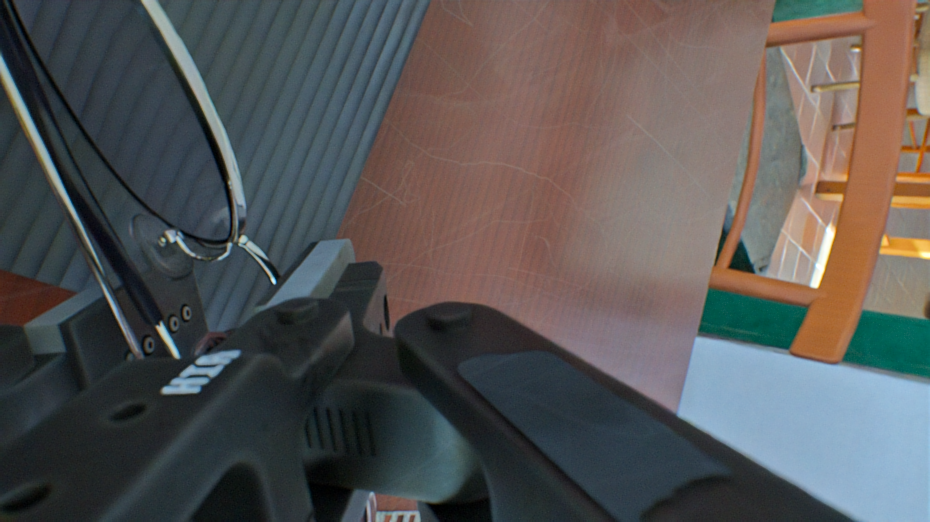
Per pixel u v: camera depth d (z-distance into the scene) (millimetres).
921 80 2386
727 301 1502
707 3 274
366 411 66
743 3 300
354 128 148
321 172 143
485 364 55
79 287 112
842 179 3135
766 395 1415
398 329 66
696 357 1544
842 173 3125
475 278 191
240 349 64
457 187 180
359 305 89
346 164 148
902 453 1223
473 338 62
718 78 291
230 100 126
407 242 170
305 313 70
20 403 73
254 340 66
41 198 106
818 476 1309
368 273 103
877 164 728
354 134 148
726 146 308
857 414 1289
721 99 297
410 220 169
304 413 58
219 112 125
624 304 258
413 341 62
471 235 187
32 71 82
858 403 1292
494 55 184
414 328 65
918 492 1192
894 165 718
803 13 1747
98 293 92
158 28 79
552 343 59
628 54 234
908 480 1207
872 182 729
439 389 56
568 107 213
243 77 128
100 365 86
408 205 168
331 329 67
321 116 142
